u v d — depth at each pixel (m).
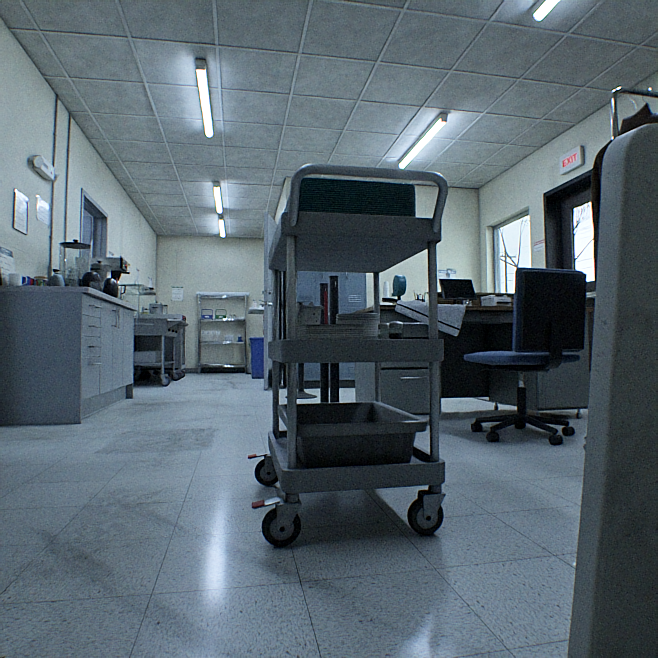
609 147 0.559
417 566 1.088
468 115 4.576
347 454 1.302
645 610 0.581
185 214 7.979
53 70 3.741
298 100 4.292
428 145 5.276
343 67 3.777
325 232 1.236
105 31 3.286
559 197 5.218
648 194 0.533
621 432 0.552
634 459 0.558
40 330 3.130
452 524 1.346
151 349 7.332
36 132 3.733
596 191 2.092
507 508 1.473
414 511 1.260
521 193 5.703
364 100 4.297
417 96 4.226
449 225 6.633
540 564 1.085
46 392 3.119
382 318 2.986
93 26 3.228
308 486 1.199
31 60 3.596
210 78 3.916
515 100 4.282
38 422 3.102
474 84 4.021
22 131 3.485
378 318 1.691
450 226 6.635
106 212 5.807
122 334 4.320
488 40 3.424
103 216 5.753
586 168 4.608
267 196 7.063
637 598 0.577
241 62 3.696
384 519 1.392
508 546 1.189
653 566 0.577
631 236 0.533
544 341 2.417
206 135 4.809
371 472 1.230
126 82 3.938
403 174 1.191
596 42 3.420
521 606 0.908
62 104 4.277
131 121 4.648
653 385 0.555
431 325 1.298
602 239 0.564
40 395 3.112
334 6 3.077
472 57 3.635
